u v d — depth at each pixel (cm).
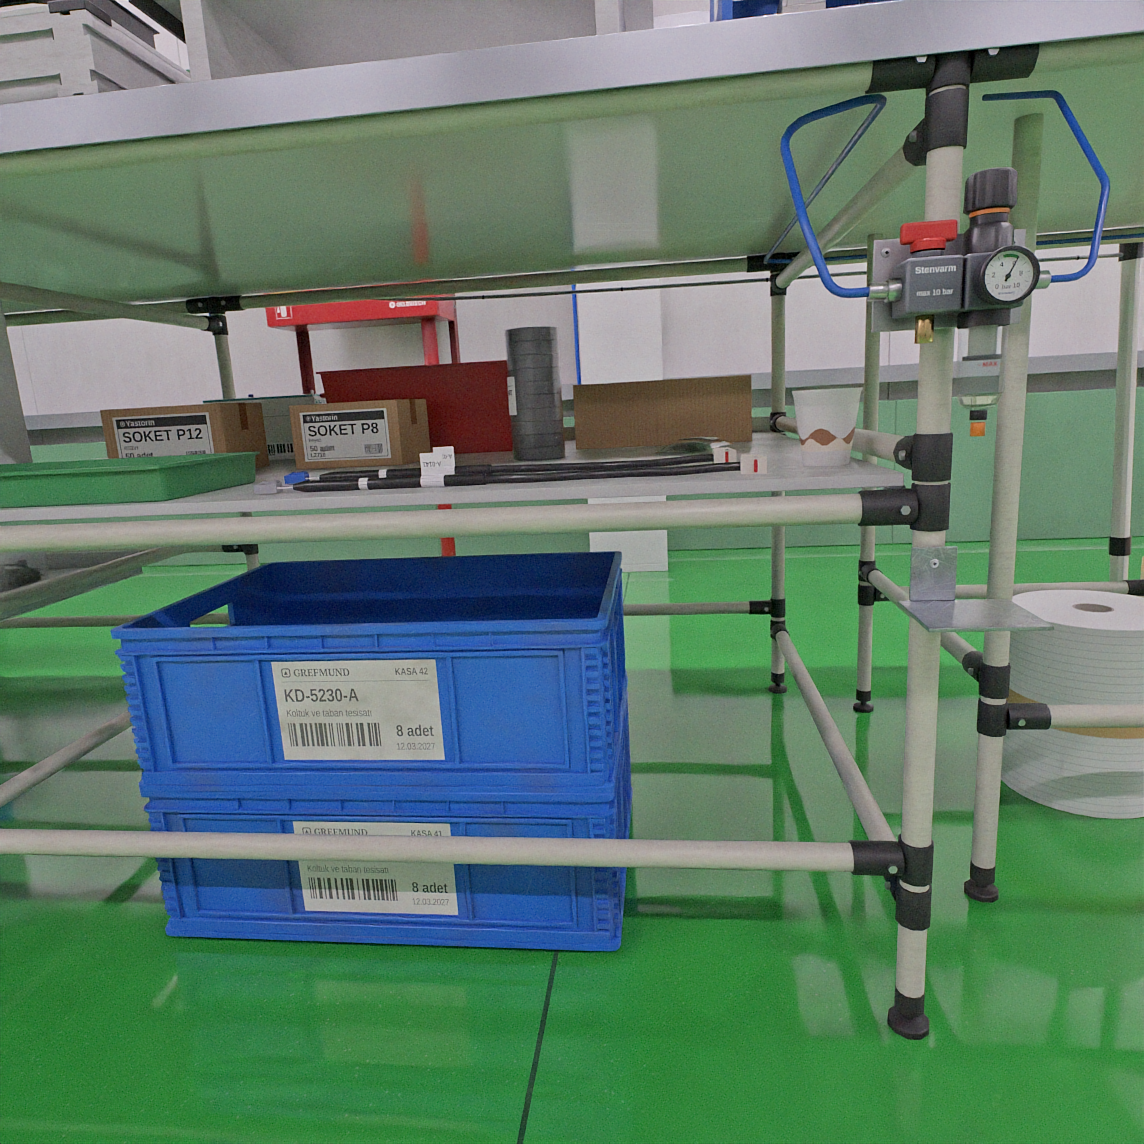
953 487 319.6
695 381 129.3
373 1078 78.9
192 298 172.7
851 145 80.4
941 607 68.4
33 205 94.9
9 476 84.8
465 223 116.5
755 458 78.3
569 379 340.4
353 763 92.5
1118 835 113.2
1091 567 269.8
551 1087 76.8
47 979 95.8
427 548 352.0
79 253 122.2
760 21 62.0
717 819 123.4
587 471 82.1
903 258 64.7
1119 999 83.6
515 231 123.8
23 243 113.7
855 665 187.9
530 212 112.0
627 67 63.8
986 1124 70.5
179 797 96.1
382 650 88.8
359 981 92.5
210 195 94.8
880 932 95.9
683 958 93.3
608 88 64.4
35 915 108.6
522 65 64.7
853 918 98.7
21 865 121.3
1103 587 150.4
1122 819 117.2
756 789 132.0
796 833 118.3
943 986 86.8
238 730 93.8
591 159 89.0
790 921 98.8
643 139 83.1
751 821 122.3
